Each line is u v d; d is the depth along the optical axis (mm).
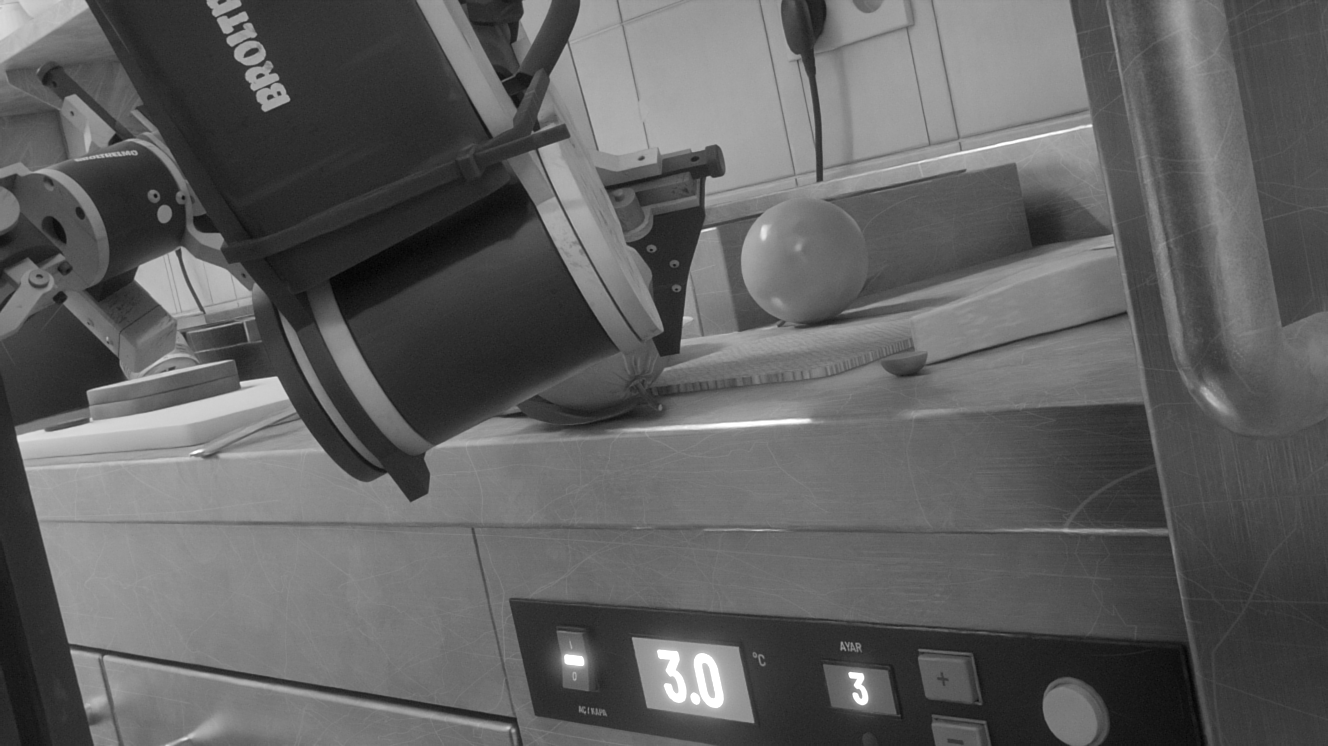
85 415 1465
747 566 650
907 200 1172
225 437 966
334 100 330
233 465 928
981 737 570
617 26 1676
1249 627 384
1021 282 675
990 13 1335
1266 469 372
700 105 1610
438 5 335
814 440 576
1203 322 314
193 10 322
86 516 1115
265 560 973
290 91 329
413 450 381
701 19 1584
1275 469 371
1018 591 550
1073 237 1268
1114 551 518
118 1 320
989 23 1338
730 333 1052
